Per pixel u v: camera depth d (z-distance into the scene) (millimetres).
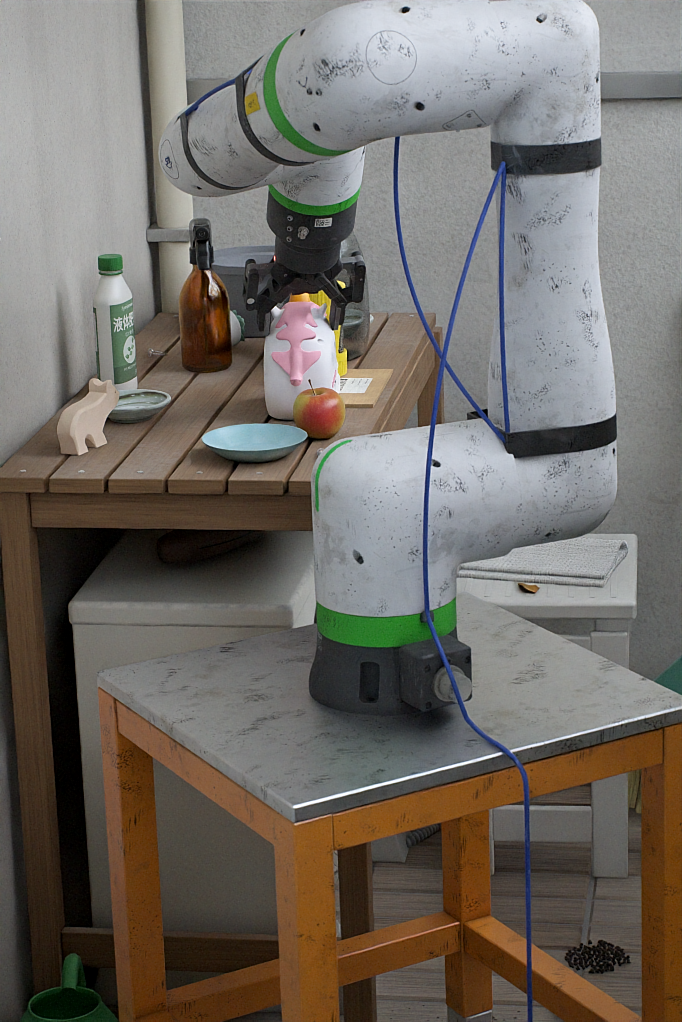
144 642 2870
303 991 2251
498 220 2411
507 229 2397
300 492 2736
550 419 2409
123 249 3427
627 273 3553
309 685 2460
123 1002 2633
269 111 2381
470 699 2389
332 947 2256
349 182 2773
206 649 2593
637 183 3514
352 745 2330
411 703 2379
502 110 2347
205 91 3557
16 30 2915
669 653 3705
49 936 2950
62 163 3117
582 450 2421
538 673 2493
